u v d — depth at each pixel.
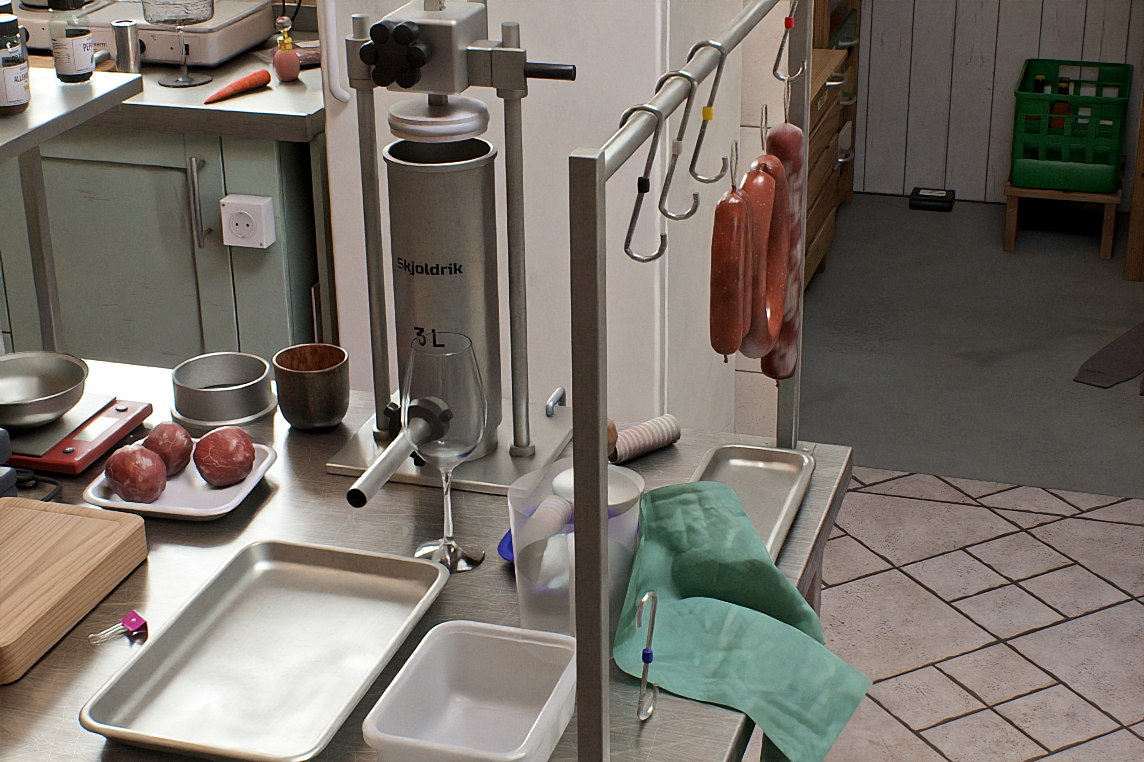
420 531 1.932
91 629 1.763
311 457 2.095
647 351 3.250
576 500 1.321
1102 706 3.207
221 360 2.255
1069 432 4.206
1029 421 4.262
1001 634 3.425
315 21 3.895
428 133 1.904
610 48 3.062
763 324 1.801
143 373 2.320
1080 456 4.093
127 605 1.803
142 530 1.871
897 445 4.157
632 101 3.086
